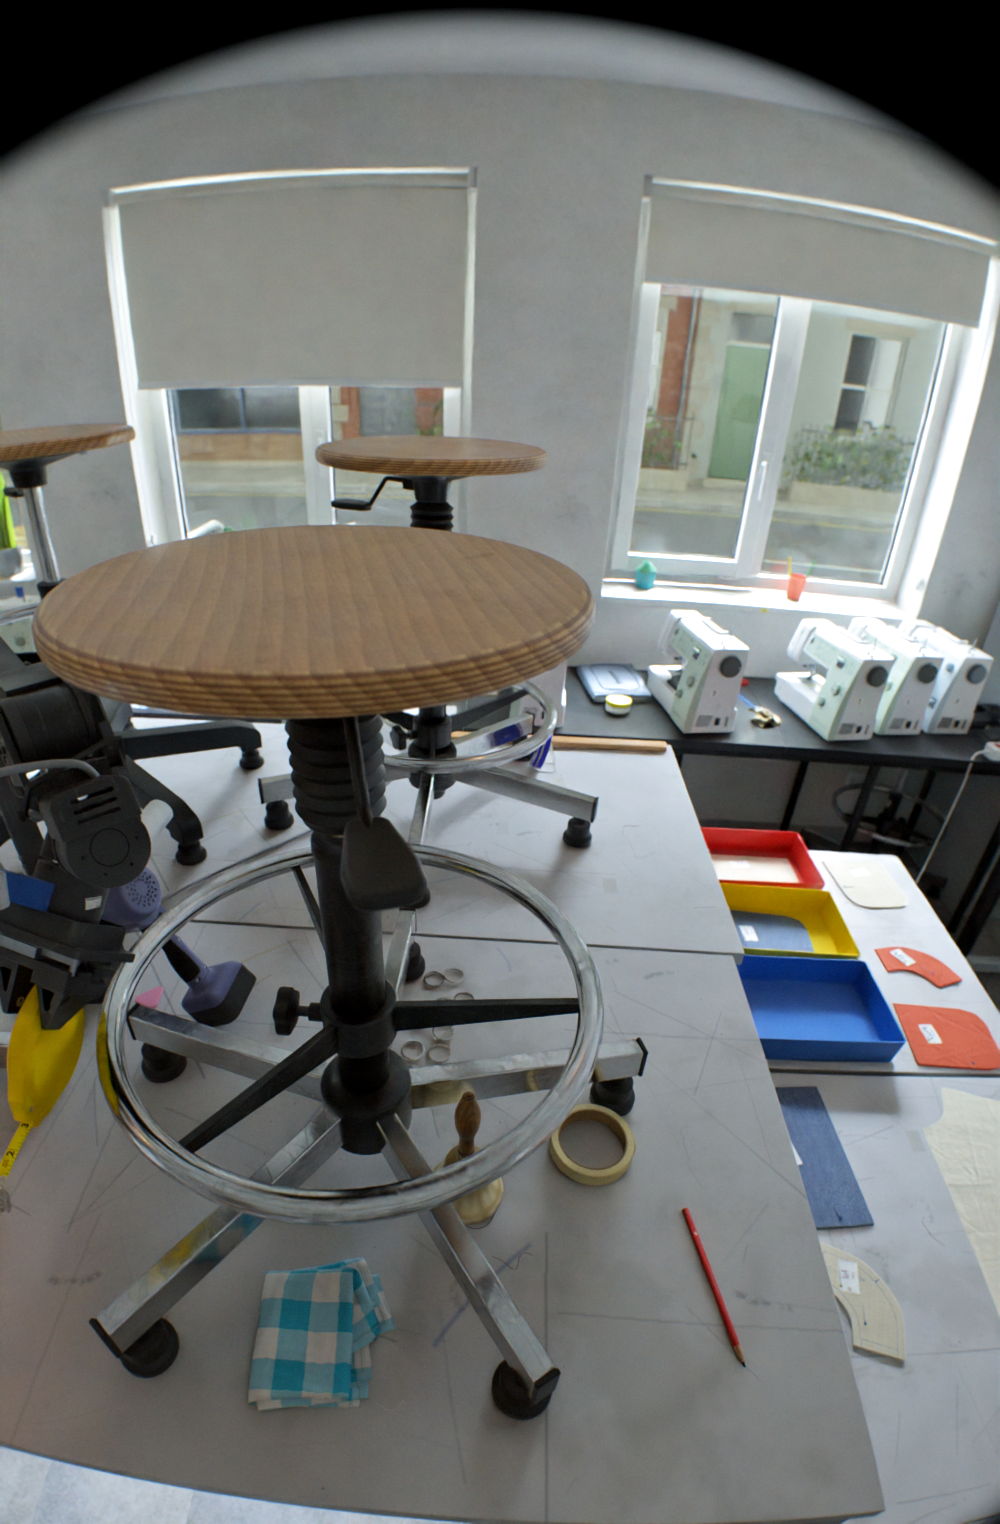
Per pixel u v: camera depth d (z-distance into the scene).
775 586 2.797
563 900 1.191
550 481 2.454
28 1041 0.522
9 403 2.352
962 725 2.390
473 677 0.344
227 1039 0.799
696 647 2.257
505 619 0.393
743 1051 0.945
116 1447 0.555
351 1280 0.664
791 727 2.401
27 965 0.512
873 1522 0.696
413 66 1.715
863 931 1.553
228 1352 0.630
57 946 0.510
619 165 1.905
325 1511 1.246
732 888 1.583
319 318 2.237
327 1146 0.709
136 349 2.299
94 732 0.532
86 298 2.159
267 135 1.884
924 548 2.567
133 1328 0.575
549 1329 0.661
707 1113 0.865
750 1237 0.738
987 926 2.743
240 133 1.878
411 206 2.037
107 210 2.028
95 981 0.544
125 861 0.504
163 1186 0.763
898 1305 0.907
